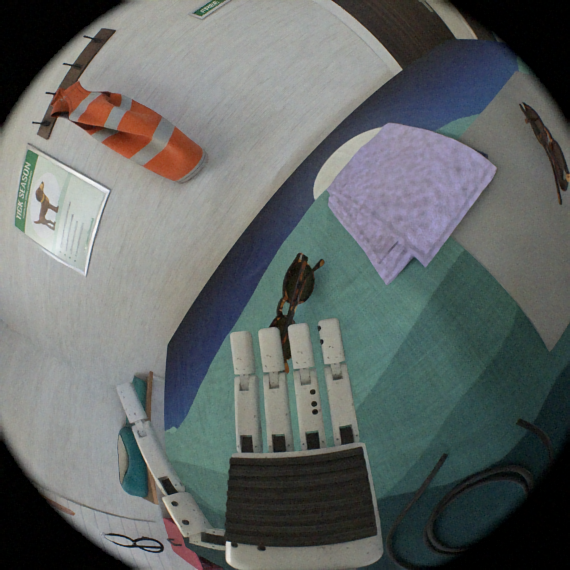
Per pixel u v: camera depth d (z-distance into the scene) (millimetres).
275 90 536
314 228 358
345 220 282
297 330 140
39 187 384
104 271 743
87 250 654
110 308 858
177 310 983
